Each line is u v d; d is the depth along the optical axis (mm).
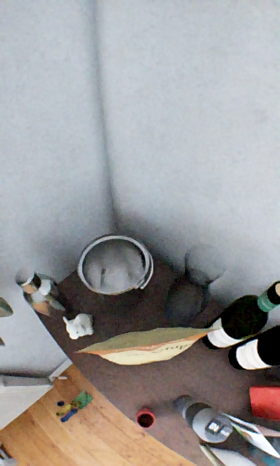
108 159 485
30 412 790
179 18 143
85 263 418
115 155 455
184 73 212
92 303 496
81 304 491
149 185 442
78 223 542
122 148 421
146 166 408
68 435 731
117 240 453
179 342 255
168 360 401
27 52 173
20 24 123
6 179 299
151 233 569
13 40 139
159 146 347
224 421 155
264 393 282
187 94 236
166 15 147
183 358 404
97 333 441
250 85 169
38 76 221
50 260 523
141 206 519
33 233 426
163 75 233
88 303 495
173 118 284
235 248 374
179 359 402
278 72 133
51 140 332
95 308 486
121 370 383
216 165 291
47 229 458
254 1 76
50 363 856
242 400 320
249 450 226
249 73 157
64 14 154
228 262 413
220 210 345
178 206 420
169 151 339
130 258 498
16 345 557
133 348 234
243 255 368
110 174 525
